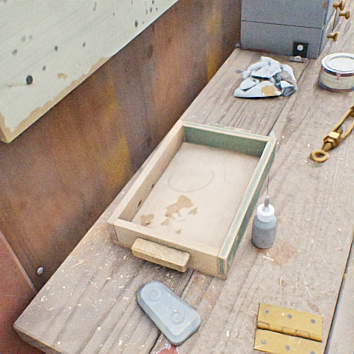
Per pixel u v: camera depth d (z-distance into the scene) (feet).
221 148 2.430
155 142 2.817
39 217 1.948
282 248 1.934
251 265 1.883
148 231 1.868
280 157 2.390
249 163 2.331
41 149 1.839
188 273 1.880
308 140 2.475
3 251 1.655
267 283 1.810
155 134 2.785
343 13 3.407
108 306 1.800
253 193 1.981
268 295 1.769
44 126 1.818
